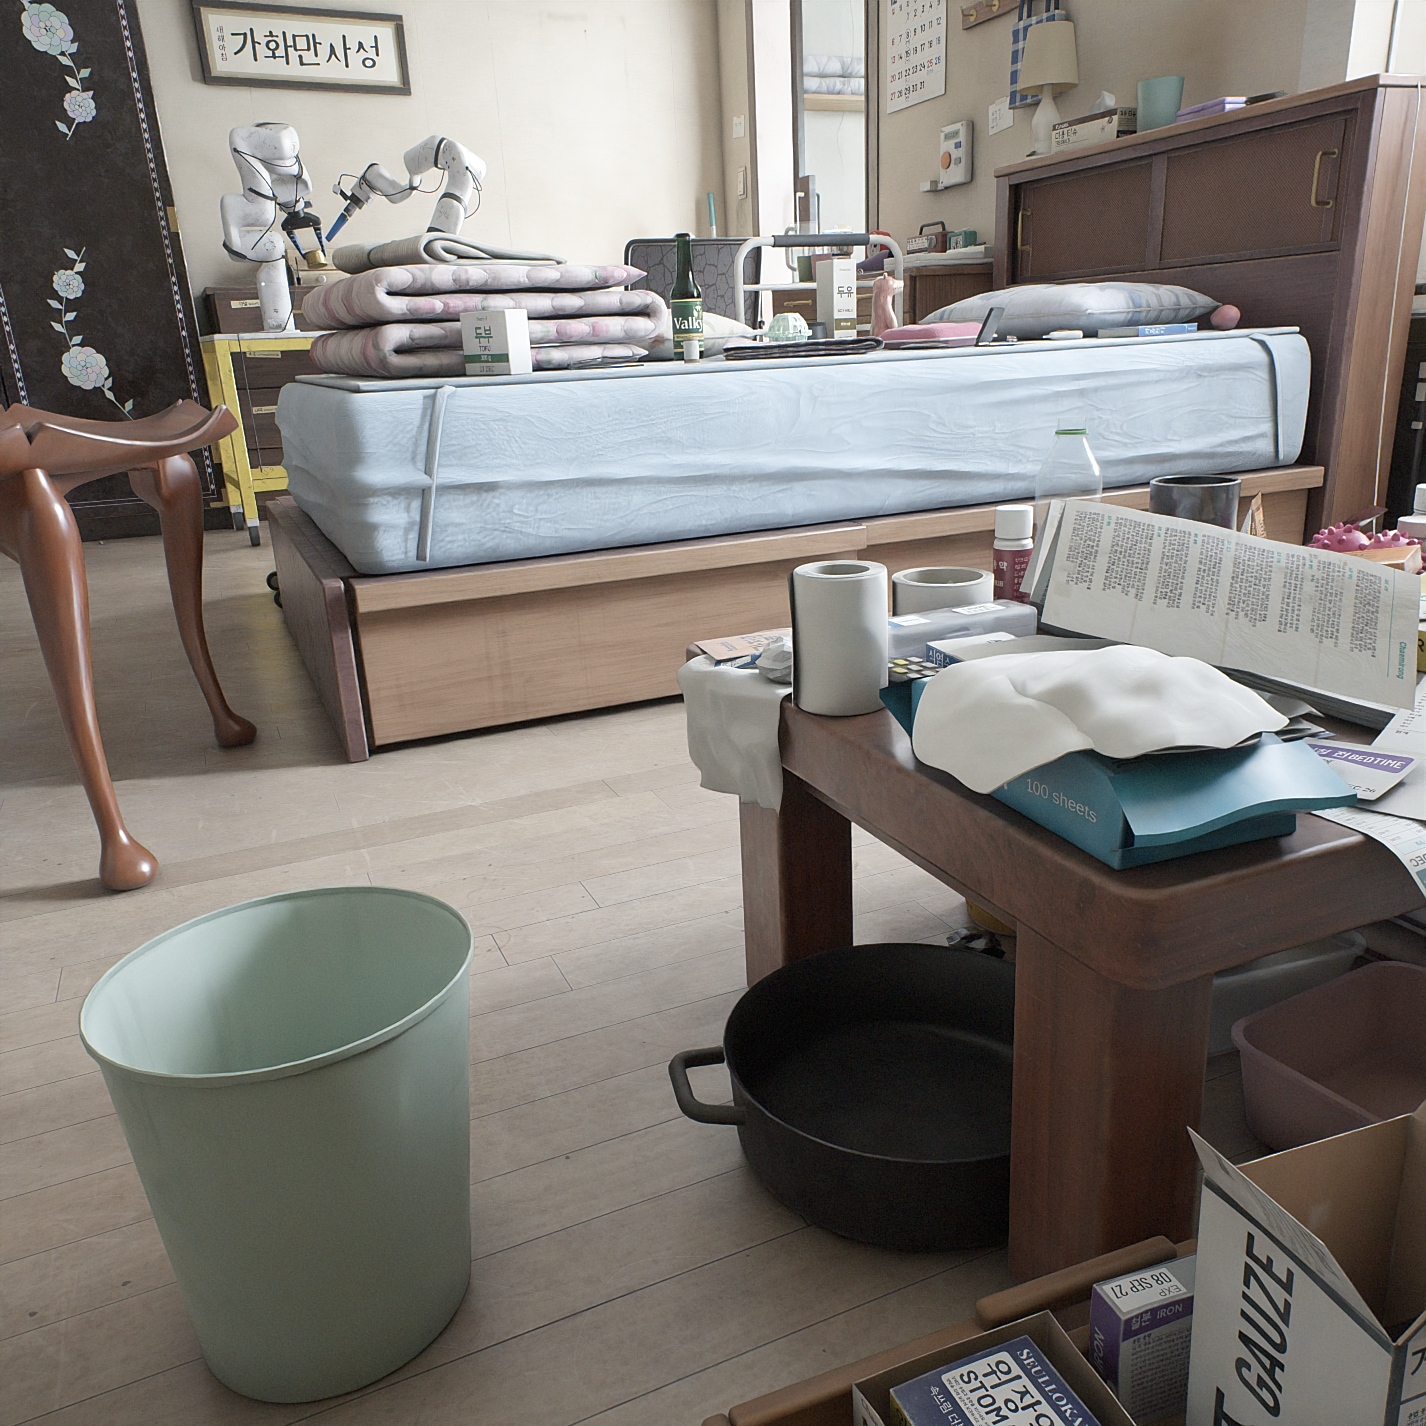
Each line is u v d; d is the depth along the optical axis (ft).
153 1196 2.192
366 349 6.178
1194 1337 1.668
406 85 15.229
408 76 15.213
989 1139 2.907
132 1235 2.767
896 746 2.544
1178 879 1.887
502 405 5.743
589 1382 2.312
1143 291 8.240
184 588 5.820
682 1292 2.513
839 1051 3.283
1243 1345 1.579
